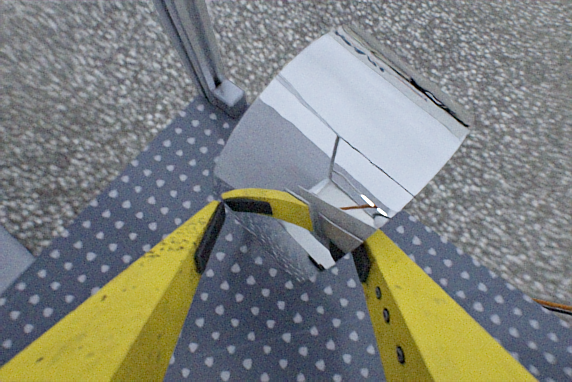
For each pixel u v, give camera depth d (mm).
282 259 92
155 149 181
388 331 61
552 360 154
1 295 152
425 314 54
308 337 152
